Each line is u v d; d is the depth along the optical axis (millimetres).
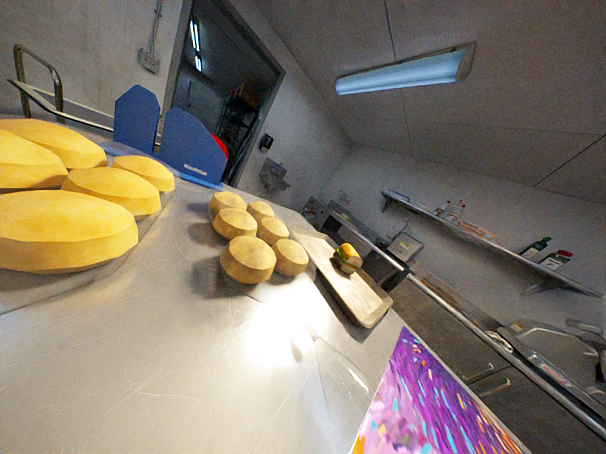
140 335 95
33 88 682
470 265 1387
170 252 162
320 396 124
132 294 111
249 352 124
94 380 70
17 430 51
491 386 790
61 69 913
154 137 296
